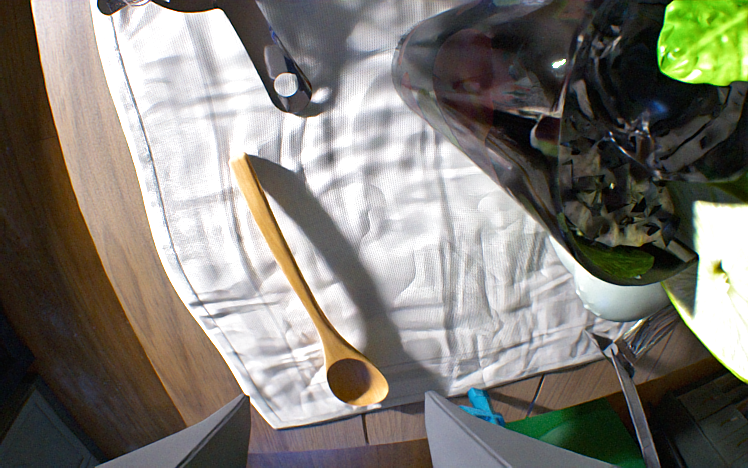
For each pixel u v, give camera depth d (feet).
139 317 0.786
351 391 0.941
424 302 0.841
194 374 0.891
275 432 1.044
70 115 0.551
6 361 3.646
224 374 0.899
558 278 0.858
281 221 0.707
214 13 0.514
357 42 0.566
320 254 0.750
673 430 6.088
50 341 4.002
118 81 0.537
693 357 1.202
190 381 0.904
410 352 0.915
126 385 4.494
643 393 6.266
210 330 0.817
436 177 0.698
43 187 3.030
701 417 5.540
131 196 0.646
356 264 0.771
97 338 4.037
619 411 6.436
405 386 0.980
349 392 0.940
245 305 0.794
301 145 0.641
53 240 3.325
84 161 0.598
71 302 3.735
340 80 0.594
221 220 0.692
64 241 3.350
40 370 4.261
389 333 0.874
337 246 0.745
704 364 6.312
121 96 0.551
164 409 4.793
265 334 0.840
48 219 3.202
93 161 0.601
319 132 0.634
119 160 0.609
